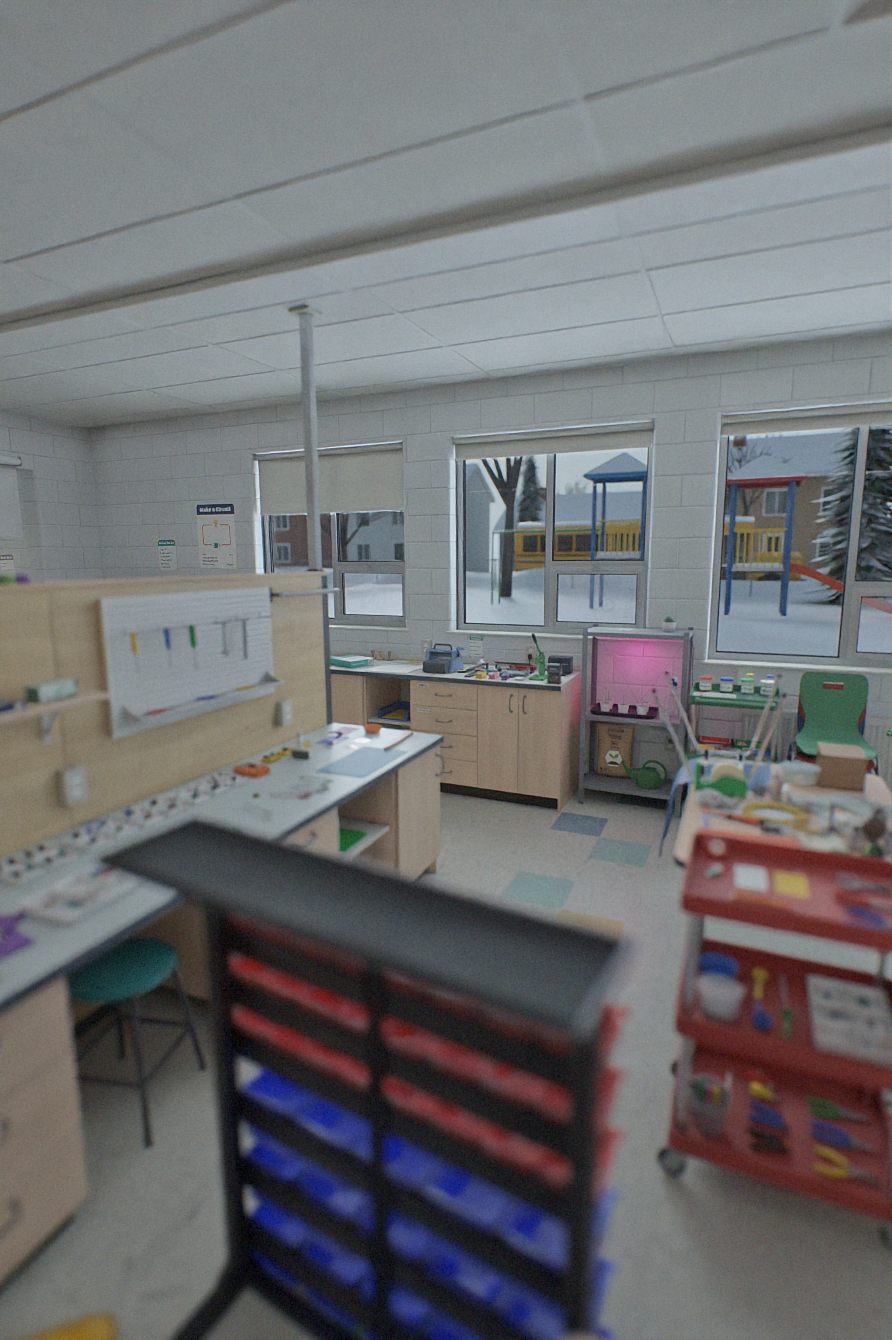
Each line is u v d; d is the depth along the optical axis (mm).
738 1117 1894
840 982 1888
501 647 5032
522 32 1595
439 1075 1201
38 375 4539
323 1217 1424
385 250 2619
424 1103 1356
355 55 1664
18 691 2107
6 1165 1479
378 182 2231
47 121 1907
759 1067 2078
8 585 2053
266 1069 1450
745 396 4132
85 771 2341
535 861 3727
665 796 4346
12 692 2089
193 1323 1465
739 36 1612
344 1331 1449
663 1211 1738
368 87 1778
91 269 2888
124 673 2428
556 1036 795
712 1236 1674
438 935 1001
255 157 2086
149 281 3018
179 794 2590
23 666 2116
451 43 1627
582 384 4512
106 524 6499
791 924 1589
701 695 4022
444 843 3968
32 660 2142
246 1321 1495
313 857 1263
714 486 4282
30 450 5894
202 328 3643
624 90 1790
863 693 3924
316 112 1877
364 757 3095
